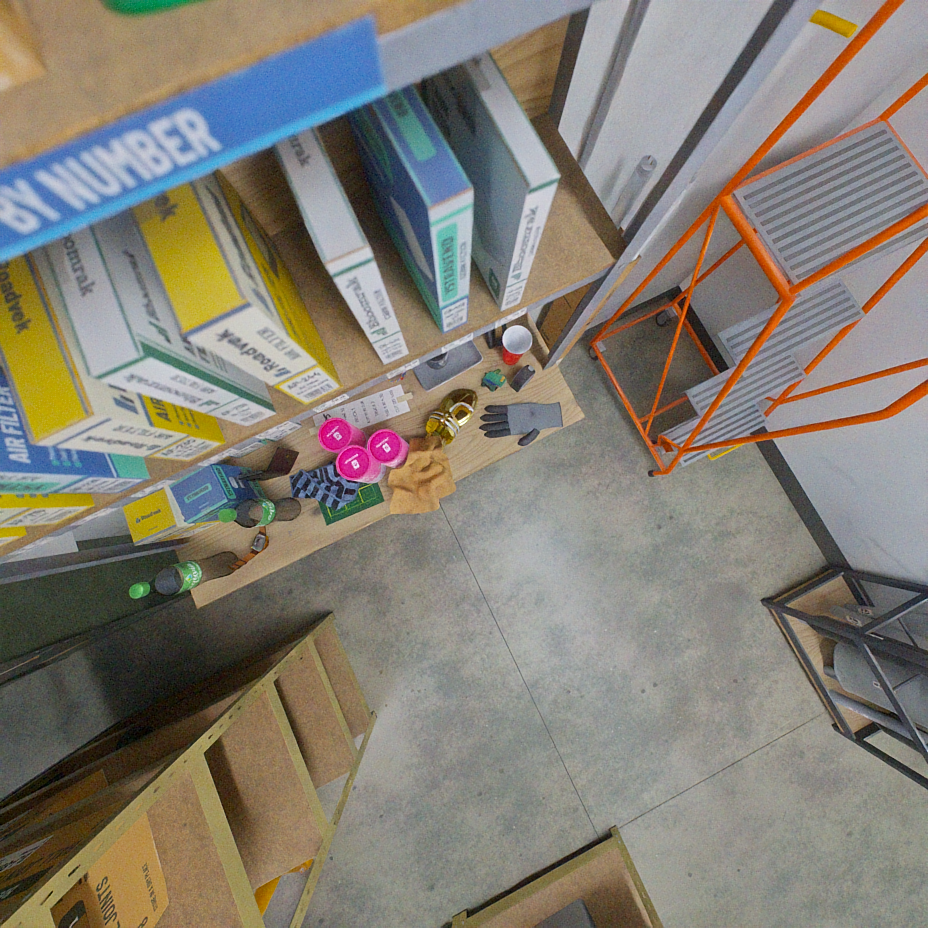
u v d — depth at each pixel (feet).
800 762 5.239
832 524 5.234
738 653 5.436
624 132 2.053
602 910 4.800
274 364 1.118
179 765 2.503
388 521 5.738
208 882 2.465
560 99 1.571
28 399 0.949
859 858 5.076
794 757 5.248
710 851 5.106
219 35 0.447
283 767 3.477
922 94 2.847
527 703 5.377
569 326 2.410
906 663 3.960
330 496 2.726
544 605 5.552
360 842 5.165
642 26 1.521
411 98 0.887
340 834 5.180
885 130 2.849
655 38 1.600
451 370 2.969
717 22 1.670
